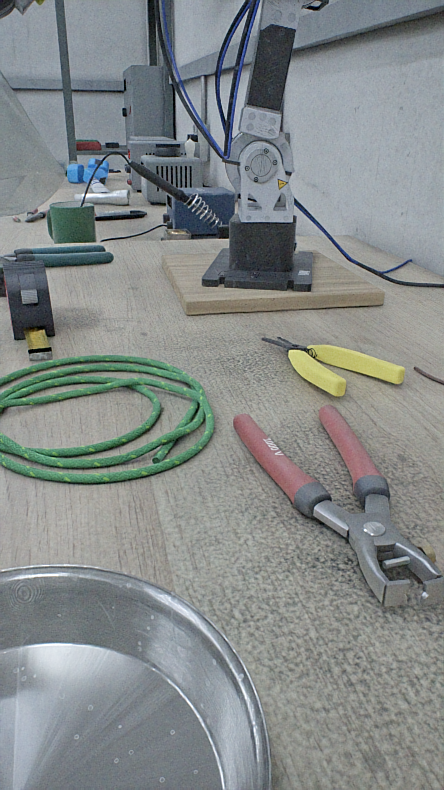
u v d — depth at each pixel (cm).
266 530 31.5
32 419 42.5
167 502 33.7
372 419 43.2
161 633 21.7
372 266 87.1
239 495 34.4
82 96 372.9
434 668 23.8
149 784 18.3
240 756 17.6
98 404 44.8
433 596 26.2
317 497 31.6
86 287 74.6
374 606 26.7
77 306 67.3
